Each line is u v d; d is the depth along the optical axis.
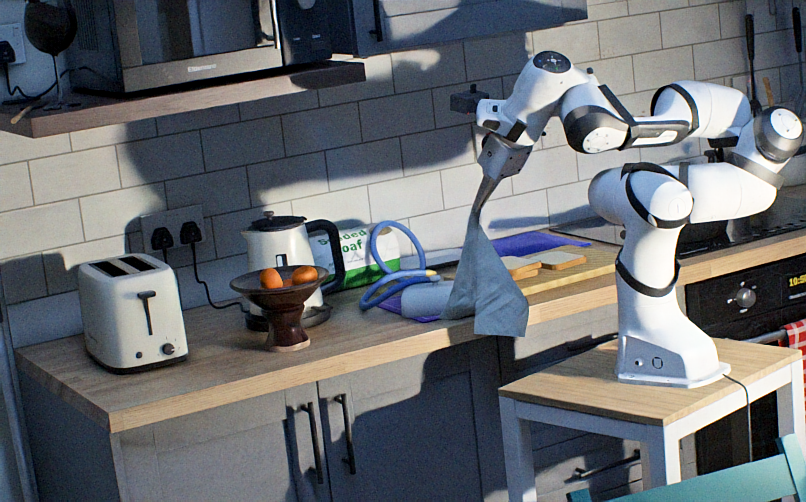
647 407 2.898
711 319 3.634
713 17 4.303
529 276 3.562
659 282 3.027
